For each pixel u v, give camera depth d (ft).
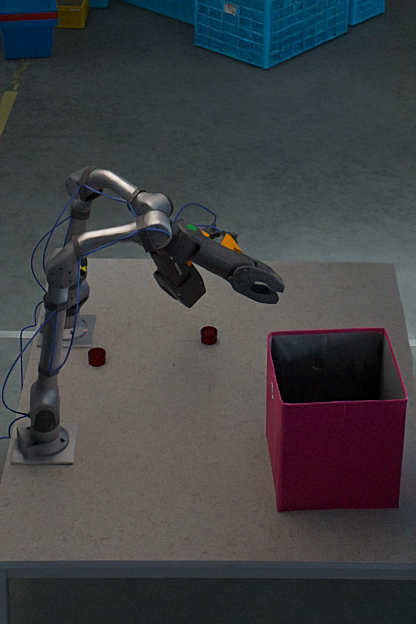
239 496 10.505
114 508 10.350
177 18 25.801
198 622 12.604
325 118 22.142
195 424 11.248
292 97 22.828
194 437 11.102
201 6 24.372
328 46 24.870
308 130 21.724
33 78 23.172
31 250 18.213
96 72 23.481
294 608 12.787
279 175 20.328
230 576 10.007
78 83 23.049
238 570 9.990
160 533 10.131
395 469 10.321
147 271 13.299
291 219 19.166
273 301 10.536
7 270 17.758
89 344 12.145
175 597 12.859
